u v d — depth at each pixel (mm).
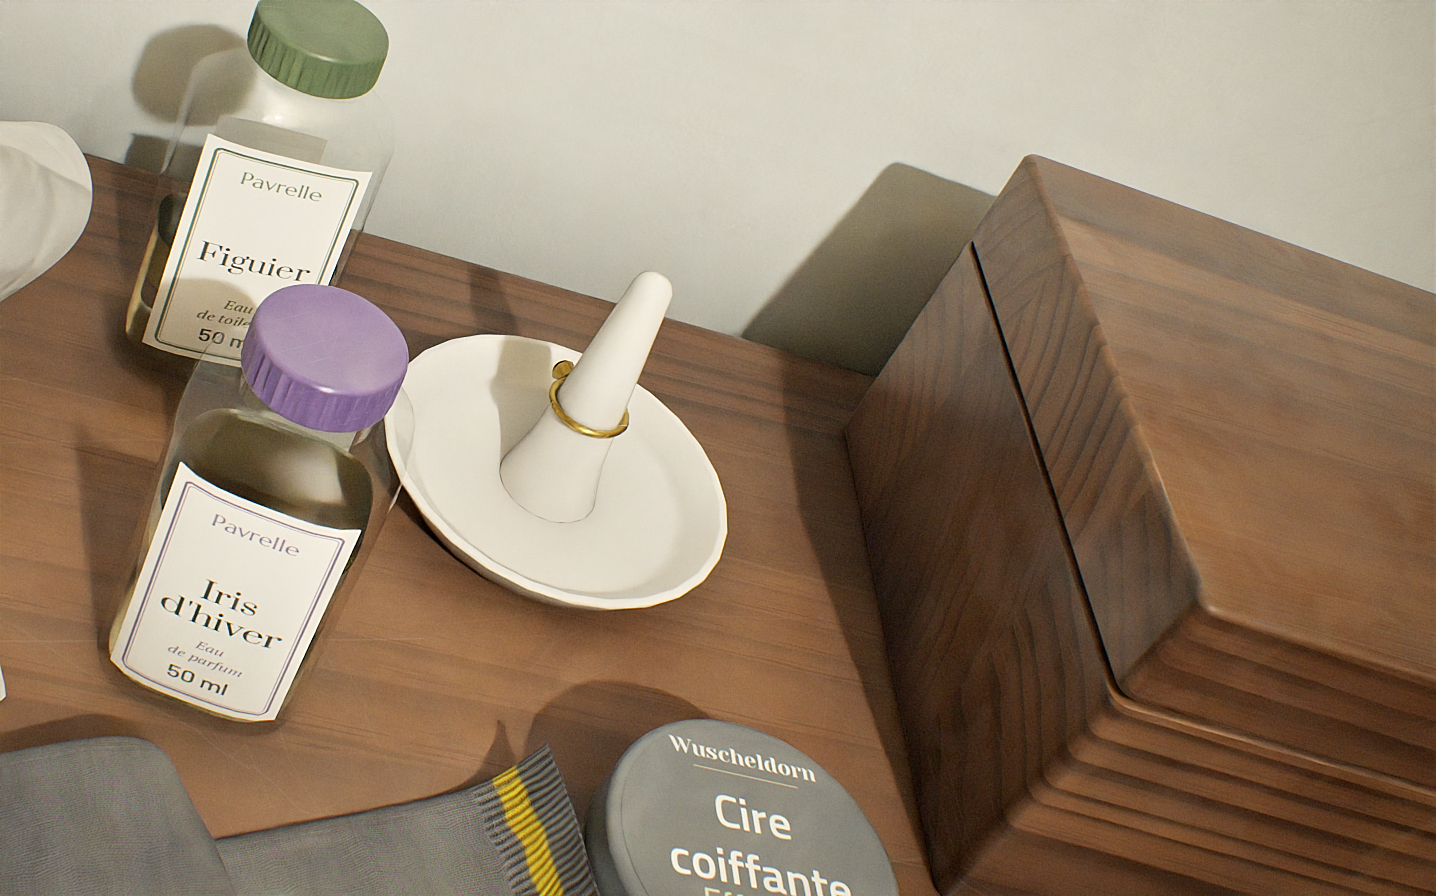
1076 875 412
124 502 424
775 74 536
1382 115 549
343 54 406
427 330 516
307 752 388
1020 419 447
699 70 535
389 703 406
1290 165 560
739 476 516
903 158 556
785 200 566
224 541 347
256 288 444
